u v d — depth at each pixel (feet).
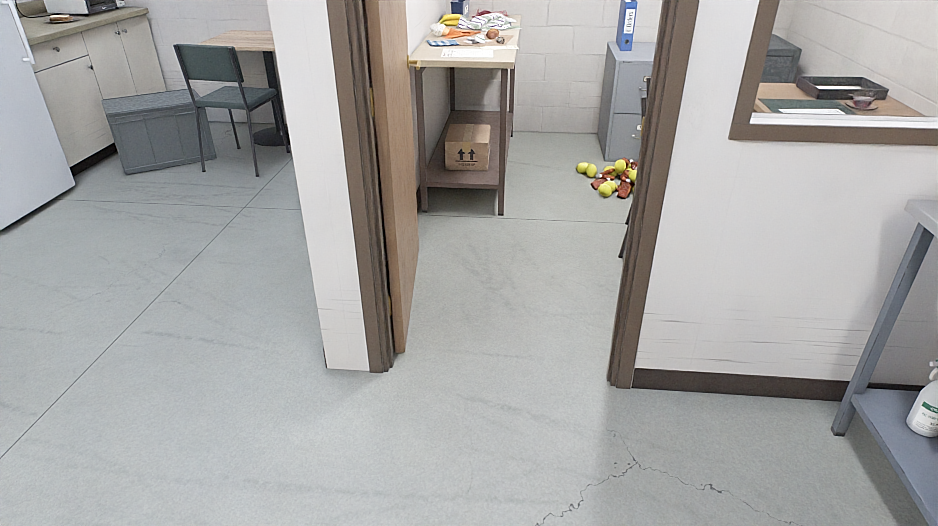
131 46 14.777
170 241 10.865
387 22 6.536
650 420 7.128
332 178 6.496
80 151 13.258
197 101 13.007
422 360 8.053
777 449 6.757
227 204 12.196
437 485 6.329
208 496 6.214
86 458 6.640
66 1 13.787
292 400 7.405
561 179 13.324
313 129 6.229
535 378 7.751
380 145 6.628
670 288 6.818
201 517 6.003
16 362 8.018
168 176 13.429
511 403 7.364
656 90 5.720
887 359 7.044
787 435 6.935
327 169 6.446
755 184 6.102
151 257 10.376
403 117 8.110
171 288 9.547
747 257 6.531
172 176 13.430
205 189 12.829
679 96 5.687
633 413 7.224
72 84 12.943
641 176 6.254
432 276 9.861
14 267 10.088
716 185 6.145
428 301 9.243
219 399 7.421
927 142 5.702
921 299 6.602
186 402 7.377
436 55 10.576
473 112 15.375
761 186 6.108
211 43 13.996
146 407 7.304
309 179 6.527
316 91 6.020
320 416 7.176
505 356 8.126
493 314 8.954
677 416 7.184
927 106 9.229
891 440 6.021
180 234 11.094
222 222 11.512
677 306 6.933
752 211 6.254
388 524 5.934
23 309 9.054
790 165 5.970
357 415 7.190
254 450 6.732
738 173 6.060
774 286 6.684
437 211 11.937
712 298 6.835
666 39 5.475
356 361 7.808
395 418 7.148
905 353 6.979
